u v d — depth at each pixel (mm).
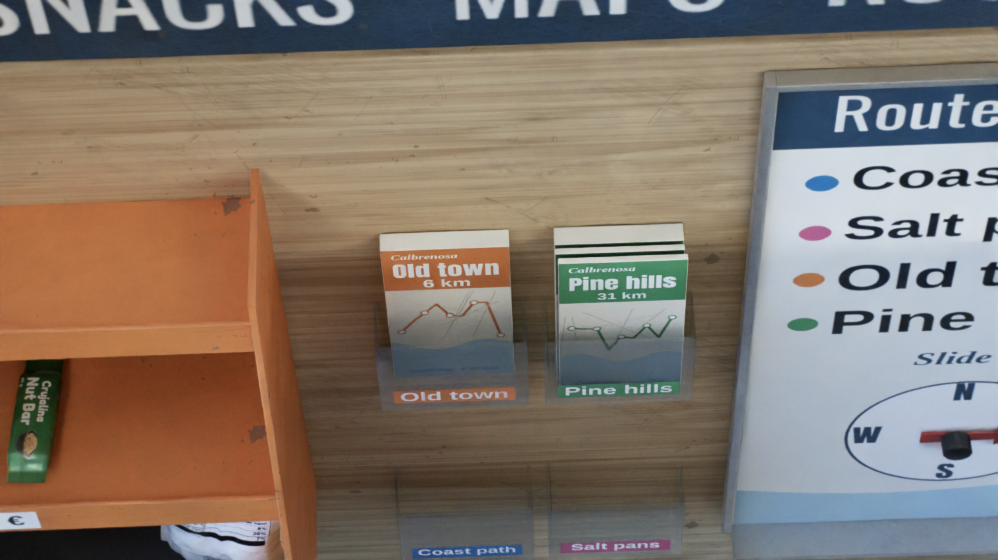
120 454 2272
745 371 2379
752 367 2382
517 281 2272
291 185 2140
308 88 2029
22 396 2284
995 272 2258
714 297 2303
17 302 2099
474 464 2549
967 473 2565
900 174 2129
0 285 2109
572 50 2000
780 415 2459
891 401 2442
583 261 2180
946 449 2478
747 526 2645
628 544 2588
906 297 2288
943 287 2276
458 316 2281
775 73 2023
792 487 2580
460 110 2059
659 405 2462
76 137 2076
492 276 2228
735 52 2006
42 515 2244
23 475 2252
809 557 2628
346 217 2181
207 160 2107
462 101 2049
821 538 2635
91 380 2314
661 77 2030
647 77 2029
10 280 2111
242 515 2255
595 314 2248
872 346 2357
